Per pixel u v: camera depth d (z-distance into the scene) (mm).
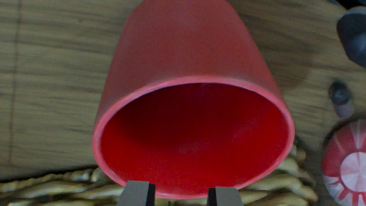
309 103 394
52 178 422
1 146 395
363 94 390
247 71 238
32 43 309
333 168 393
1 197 416
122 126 300
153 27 258
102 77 346
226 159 316
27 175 434
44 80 340
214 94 336
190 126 330
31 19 292
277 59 350
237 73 233
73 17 297
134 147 305
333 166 392
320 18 319
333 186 400
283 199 392
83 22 302
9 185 421
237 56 244
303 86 377
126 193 133
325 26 325
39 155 412
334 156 391
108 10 296
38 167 426
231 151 316
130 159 300
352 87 382
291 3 306
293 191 400
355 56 247
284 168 409
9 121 371
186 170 317
